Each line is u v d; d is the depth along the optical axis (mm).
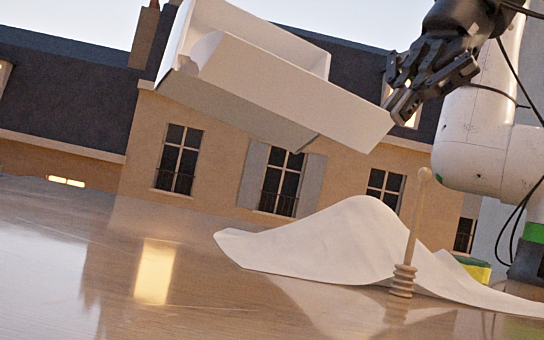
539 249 1073
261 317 369
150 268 451
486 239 3378
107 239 545
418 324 453
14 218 540
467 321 512
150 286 388
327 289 535
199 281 443
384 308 496
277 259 657
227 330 320
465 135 1137
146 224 737
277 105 758
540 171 1077
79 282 353
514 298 759
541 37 3224
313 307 437
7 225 492
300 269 622
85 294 328
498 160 1109
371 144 798
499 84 1153
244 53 712
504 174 1101
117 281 380
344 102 758
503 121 1147
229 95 900
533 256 1078
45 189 895
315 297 481
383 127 782
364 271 653
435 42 783
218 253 619
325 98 753
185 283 424
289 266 627
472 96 1151
